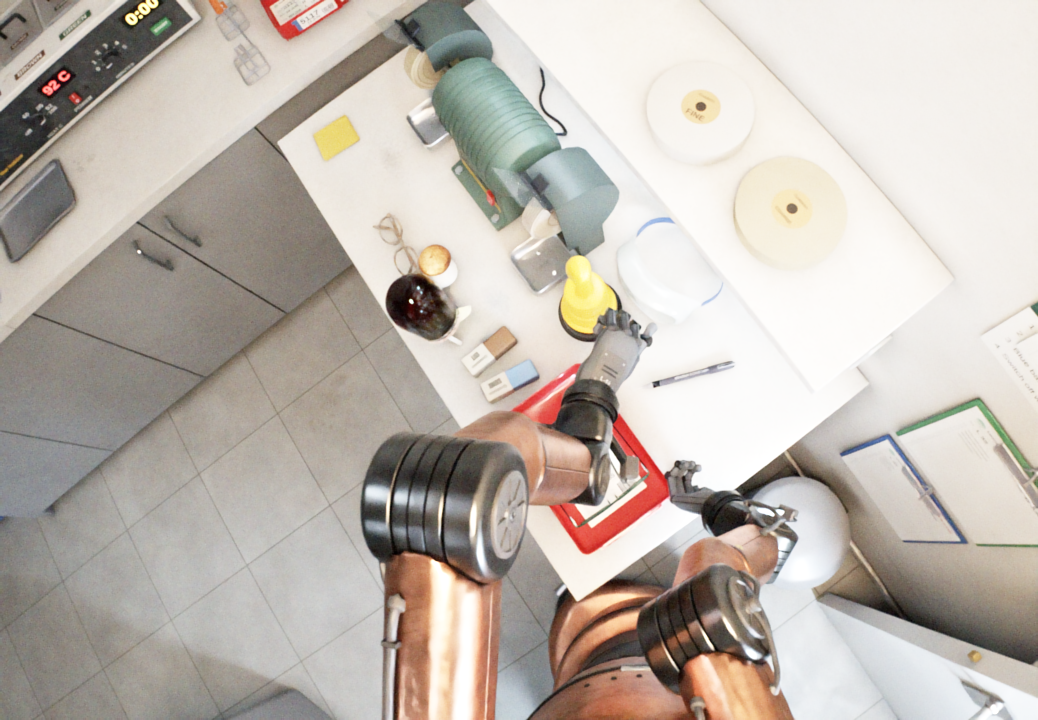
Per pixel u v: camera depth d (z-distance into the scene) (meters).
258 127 1.497
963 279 0.712
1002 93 0.501
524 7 0.878
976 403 0.826
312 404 2.239
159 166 1.439
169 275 1.710
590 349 1.207
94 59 1.399
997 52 0.479
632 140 0.816
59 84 1.390
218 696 2.099
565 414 0.813
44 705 2.191
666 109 0.791
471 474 0.466
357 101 1.384
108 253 1.513
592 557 1.139
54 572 2.282
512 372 1.194
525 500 0.518
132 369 1.925
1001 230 0.606
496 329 1.241
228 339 2.115
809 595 1.886
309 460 2.204
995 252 0.633
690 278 1.203
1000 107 0.513
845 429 1.372
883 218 0.750
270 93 1.426
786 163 0.756
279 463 2.218
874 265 0.741
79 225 1.449
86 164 1.481
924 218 0.713
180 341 1.966
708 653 0.587
